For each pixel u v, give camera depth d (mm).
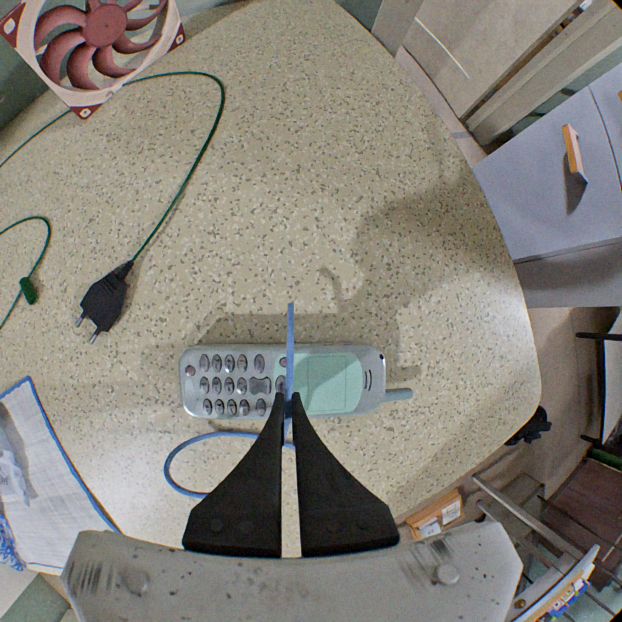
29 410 147
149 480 162
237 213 172
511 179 491
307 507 65
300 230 176
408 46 966
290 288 175
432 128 190
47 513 141
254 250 173
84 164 158
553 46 353
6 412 143
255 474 78
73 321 157
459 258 189
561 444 1085
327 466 83
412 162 187
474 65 722
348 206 180
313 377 153
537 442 1051
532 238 408
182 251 168
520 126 859
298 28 179
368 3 219
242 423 171
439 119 192
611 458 897
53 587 675
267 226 174
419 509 964
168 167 167
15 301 145
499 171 542
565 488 1045
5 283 147
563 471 1101
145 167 165
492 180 572
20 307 150
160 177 166
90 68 154
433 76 972
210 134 168
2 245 146
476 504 997
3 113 125
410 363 184
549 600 220
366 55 186
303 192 177
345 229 180
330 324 178
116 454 159
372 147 183
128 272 157
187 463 166
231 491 69
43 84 140
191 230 169
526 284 530
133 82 161
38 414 149
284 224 175
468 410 189
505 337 194
